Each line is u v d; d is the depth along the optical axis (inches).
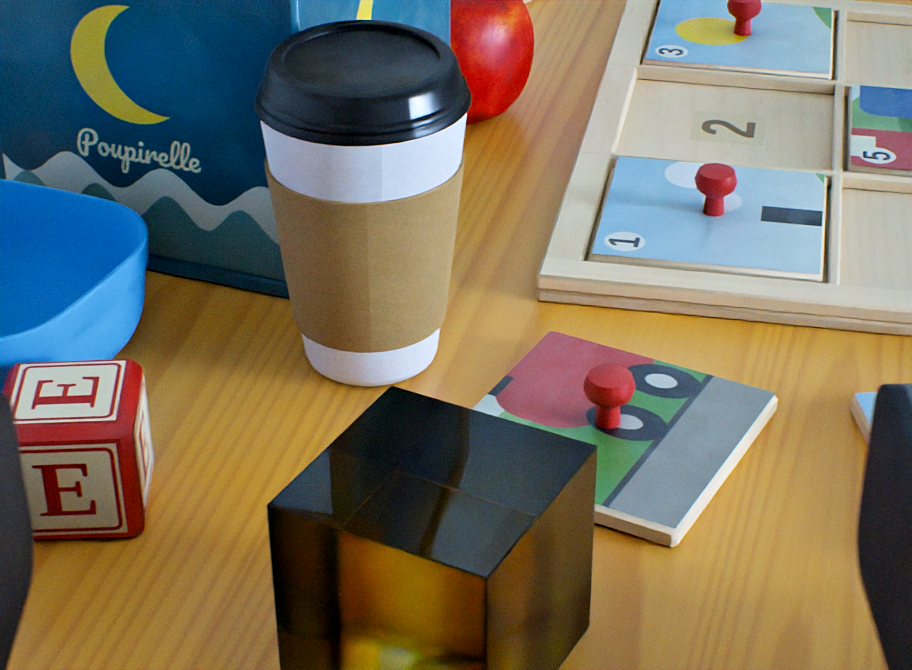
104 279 21.93
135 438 19.90
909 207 26.84
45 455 19.65
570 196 26.69
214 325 24.45
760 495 21.05
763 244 25.27
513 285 25.31
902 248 25.74
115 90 24.30
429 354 23.22
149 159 24.67
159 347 23.98
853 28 32.98
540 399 22.32
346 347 22.54
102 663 18.63
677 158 27.76
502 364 23.55
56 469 19.76
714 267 24.81
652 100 30.20
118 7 23.60
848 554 20.07
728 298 24.26
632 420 21.90
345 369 22.86
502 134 29.55
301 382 23.22
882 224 26.37
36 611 19.35
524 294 25.09
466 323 24.44
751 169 27.30
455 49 28.42
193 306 24.89
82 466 19.76
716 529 20.50
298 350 23.88
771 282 24.46
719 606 19.34
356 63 21.58
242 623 19.18
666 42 31.64
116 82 24.23
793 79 30.38
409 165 21.09
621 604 19.40
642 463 21.13
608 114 29.17
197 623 19.18
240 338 24.16
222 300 25.02
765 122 29.41
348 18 24.07
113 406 19.91
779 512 20.76
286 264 22.49
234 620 19.22
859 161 27.53
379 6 24.95
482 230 26.71
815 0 33.55
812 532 20.43
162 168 24.65
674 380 22.65
